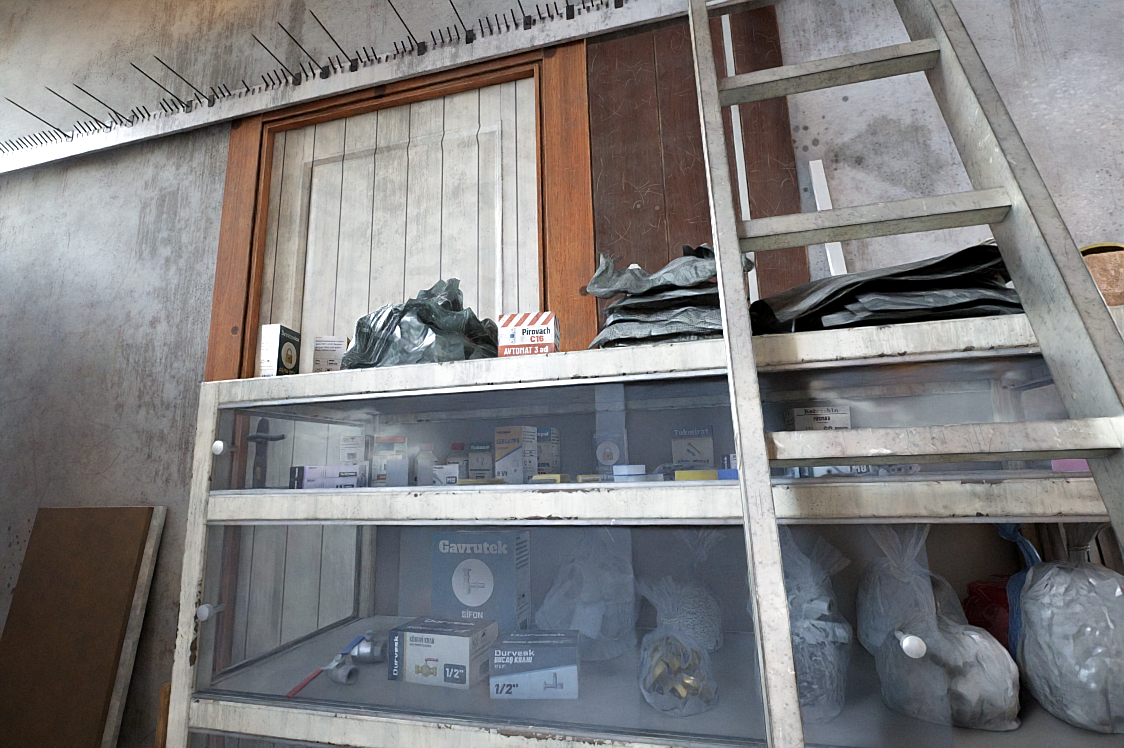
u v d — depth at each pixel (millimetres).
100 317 1710
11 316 1822
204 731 790
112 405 1629
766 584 459
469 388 780
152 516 1491
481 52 1463
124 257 1731
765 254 1197
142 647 1445
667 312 797
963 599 972
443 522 754
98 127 1822
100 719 1325
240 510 840
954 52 677
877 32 1234
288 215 1615
